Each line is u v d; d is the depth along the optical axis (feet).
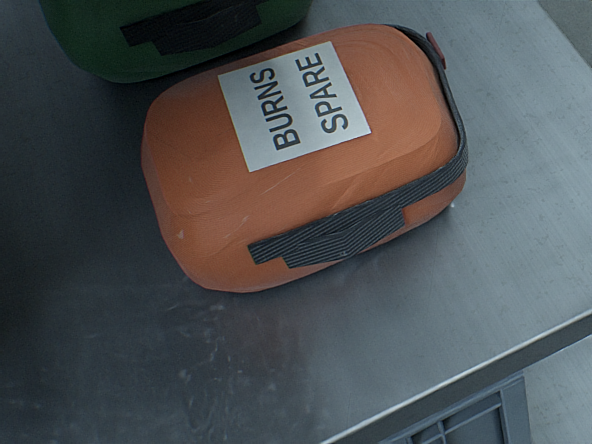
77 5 1.727
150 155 1.508
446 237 1.648
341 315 1.555
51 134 1.825
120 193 1.730
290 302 1.574
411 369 1.490
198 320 1.558
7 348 1.539
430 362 1.496
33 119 1.850
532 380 2.543
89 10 1.732
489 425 2.118
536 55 1.932
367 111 1.509
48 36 1.997
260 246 1.431
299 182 1.449
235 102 1.522
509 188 1.713
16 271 1.631
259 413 1.453
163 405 1.467
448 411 1.901
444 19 2.008
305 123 1.490
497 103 1.849
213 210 1.421
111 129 1.829
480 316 1.546
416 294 1.576
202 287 1.598
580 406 2.493
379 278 1.598
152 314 1.569
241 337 1.536
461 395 1.520
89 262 1.637
